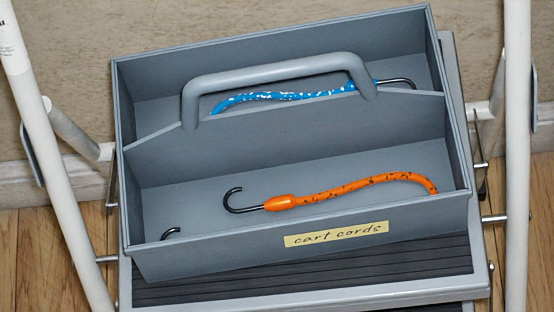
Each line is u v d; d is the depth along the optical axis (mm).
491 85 1491
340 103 1049
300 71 989
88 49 1370
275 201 1100
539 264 1550
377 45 1149
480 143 1143
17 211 1672
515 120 1011
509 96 997
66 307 1596
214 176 1131
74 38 1349
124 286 1098
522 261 1132
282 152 1109
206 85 991
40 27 1325
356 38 1135
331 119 1070
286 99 1158
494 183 1611
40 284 1616
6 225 1663
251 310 1077
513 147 1033
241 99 1161
